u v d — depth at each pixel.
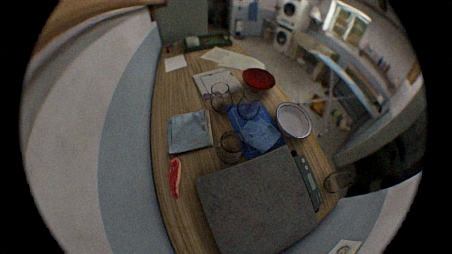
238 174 0.322
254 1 2.172
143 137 0.370
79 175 0.074
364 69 0.979
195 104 0.511
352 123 1.497
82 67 0.098
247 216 0.257
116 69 0.236
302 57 2.490
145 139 0.382
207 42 0.881
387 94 0.574
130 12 0.251
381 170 0.700
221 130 0.447
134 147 0.292
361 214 0.110
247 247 0.202
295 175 0.315
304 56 2.484
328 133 1.419
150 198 0.272
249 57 0.755
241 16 2.637
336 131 1.441
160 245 0.177
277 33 2.414
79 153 0.089
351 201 0.217
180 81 0.596
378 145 0.463
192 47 0.761
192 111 0.490
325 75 2.073
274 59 2.459
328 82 2.056
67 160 0.058
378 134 0.467
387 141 0.337
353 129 1.472
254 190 0.297
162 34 0.848
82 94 0.109
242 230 0.234
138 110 0.372
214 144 0.417
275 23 2.429
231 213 0.262
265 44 3.001
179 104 0.510
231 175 0.321
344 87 1.644
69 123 0.075
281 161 0.342
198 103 0.514
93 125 0.140
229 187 0.302
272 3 2.270
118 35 0.216
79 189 0.063
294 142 0.425
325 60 0.952
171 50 0.835
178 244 0.223
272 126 0.436
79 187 0.064
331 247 0.097
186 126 0.437
